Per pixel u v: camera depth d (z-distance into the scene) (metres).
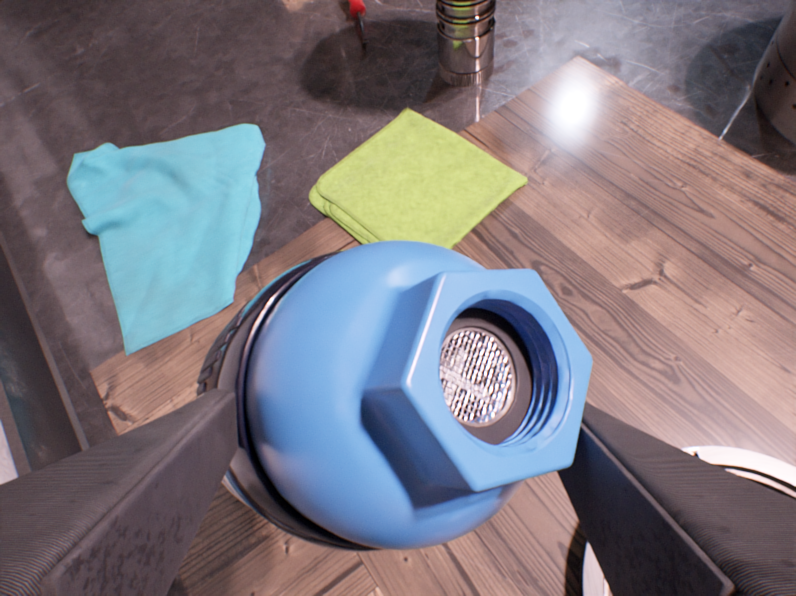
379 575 0.358
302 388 0.092
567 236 0.480
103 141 0.630
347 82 0.632
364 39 0.652
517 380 0.097
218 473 0.097
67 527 0.057
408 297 0.091
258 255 0.514
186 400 0.442
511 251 0.479
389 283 0.098
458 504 0.095
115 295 0.509
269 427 0.097
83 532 0.058
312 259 0.128
